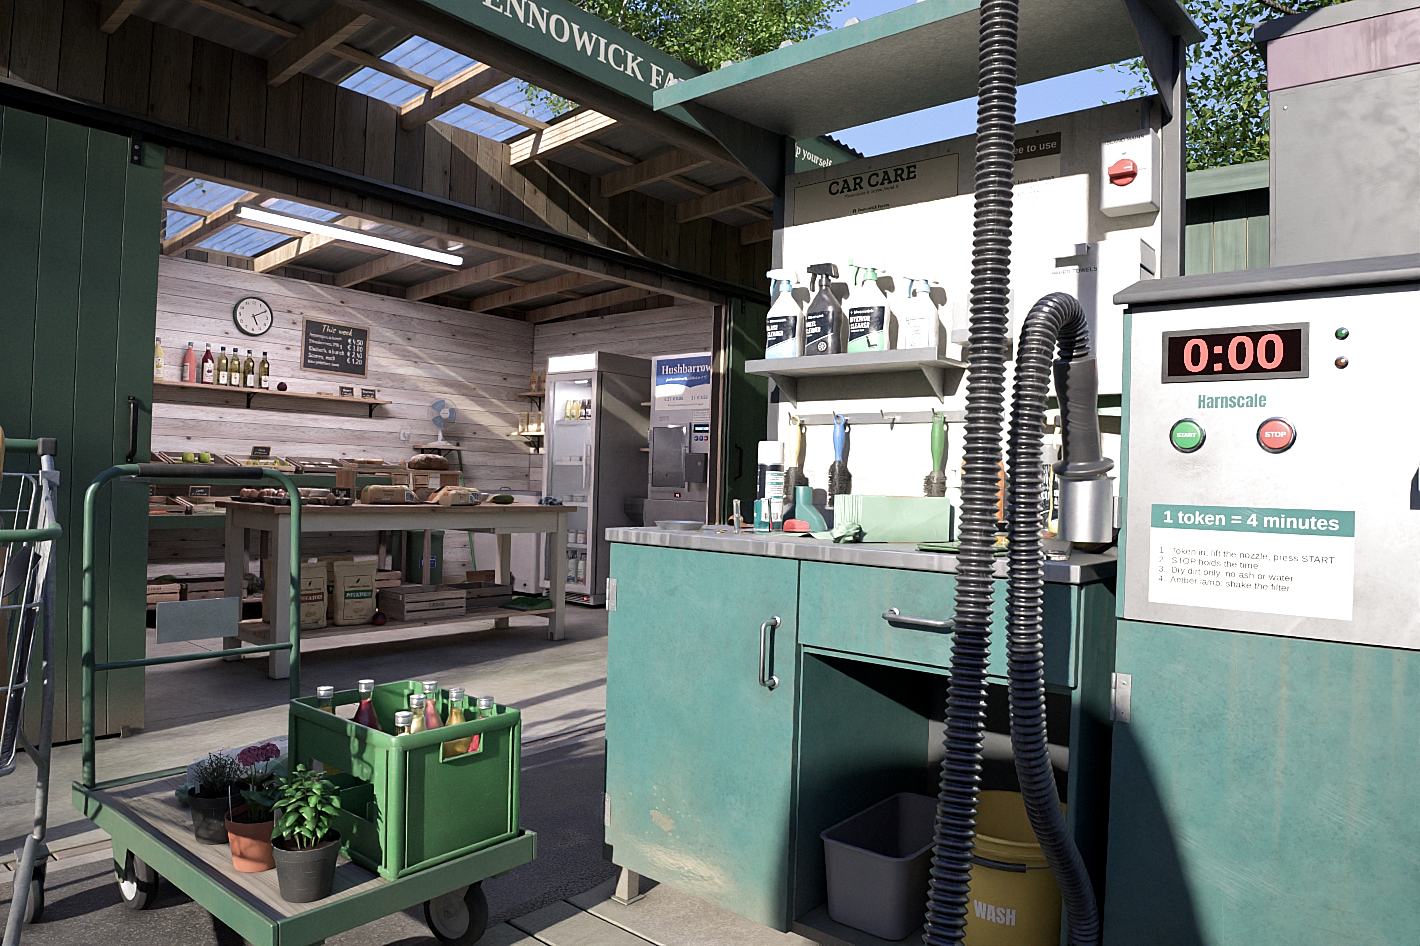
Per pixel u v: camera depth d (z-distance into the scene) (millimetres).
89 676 2038
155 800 1989
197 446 6221
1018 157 2134
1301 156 1916
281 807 1579
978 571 1102
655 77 3739
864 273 2287
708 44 12539
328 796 1592
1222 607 1328
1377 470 1207
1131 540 1414
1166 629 1377
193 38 3448
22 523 2980
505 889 2175
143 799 1991
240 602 4639
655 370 6577
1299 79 1921
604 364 6985
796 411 2527
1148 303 1425
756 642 1854
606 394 7007
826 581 1750
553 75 3458
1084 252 1872
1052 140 2082
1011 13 1155
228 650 2297
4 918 1886
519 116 4338
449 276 7112
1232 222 3535
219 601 2291
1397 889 1175
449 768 1734
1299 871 1251
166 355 6053
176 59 3404
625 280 5299
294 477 6369
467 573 7400
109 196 3157
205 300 6238
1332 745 1232
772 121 2475
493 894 2146
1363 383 1220
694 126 3933
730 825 1885
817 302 2367
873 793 2030
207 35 3556
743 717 1870
